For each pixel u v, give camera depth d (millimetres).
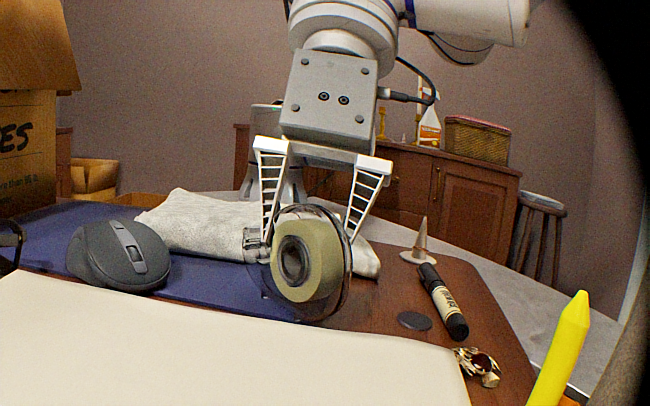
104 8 2350
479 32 269
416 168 1563
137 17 2293
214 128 2345
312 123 290
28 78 471
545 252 1716
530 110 1538
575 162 1476
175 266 386
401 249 478
